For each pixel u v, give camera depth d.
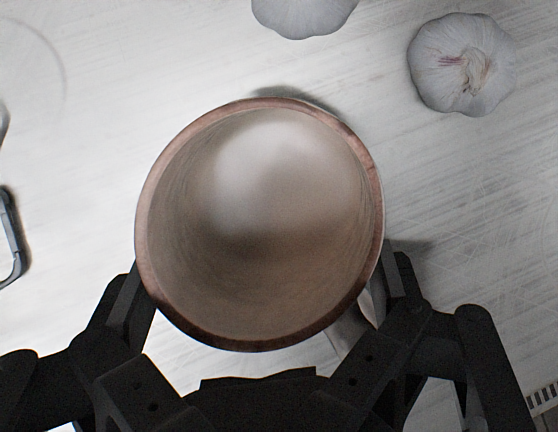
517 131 0.285
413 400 0.172
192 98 0.261
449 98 0.246
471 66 0.237
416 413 0.256
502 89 0.250
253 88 0.267
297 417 0.131
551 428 1.024
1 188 0.243
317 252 0.252
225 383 0.151
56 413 0.153
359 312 0.200
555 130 0.288
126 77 0.258
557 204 0.282
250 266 0.246
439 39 0.249
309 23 0.242
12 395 0.142
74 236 0.244
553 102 0.290
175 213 0.221
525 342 0.269
